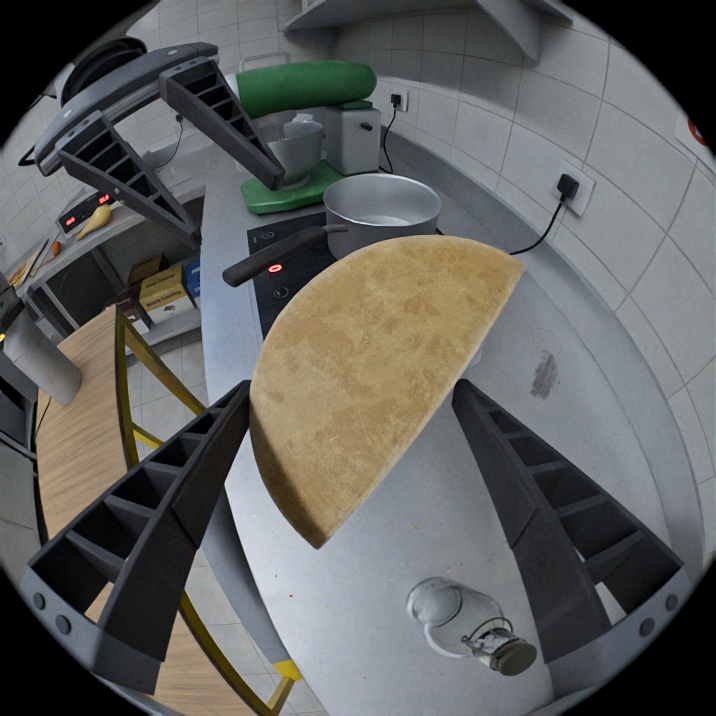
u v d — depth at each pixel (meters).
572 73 0.212
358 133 0.612
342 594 0.283
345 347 0.106
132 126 0.849
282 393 0.104
